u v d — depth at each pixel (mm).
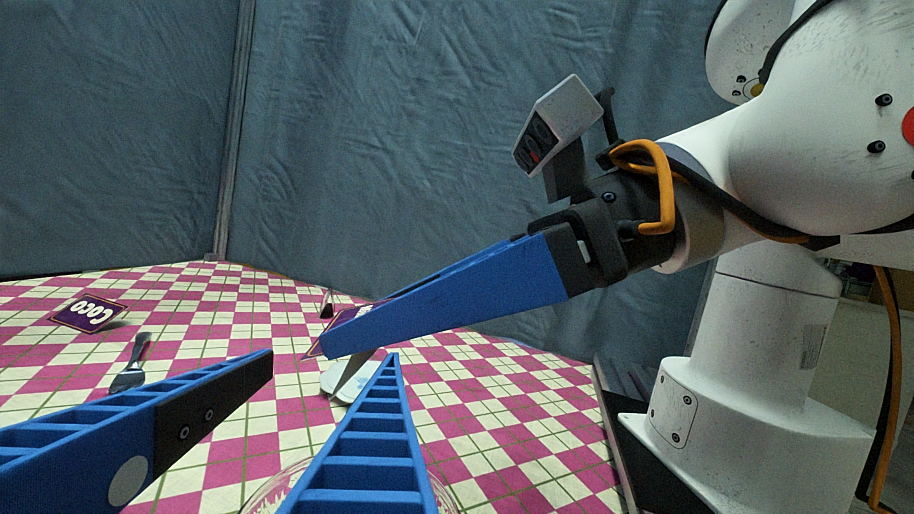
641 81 575
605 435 408
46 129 522
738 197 166
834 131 129
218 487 250
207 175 770
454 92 658
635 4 576
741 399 275
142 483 89
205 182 768
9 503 62
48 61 508
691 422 284
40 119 514
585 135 598
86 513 75
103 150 586
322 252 761
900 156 122
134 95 607
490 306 151
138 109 616
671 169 170
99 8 544
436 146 676
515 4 628
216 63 736
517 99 633
